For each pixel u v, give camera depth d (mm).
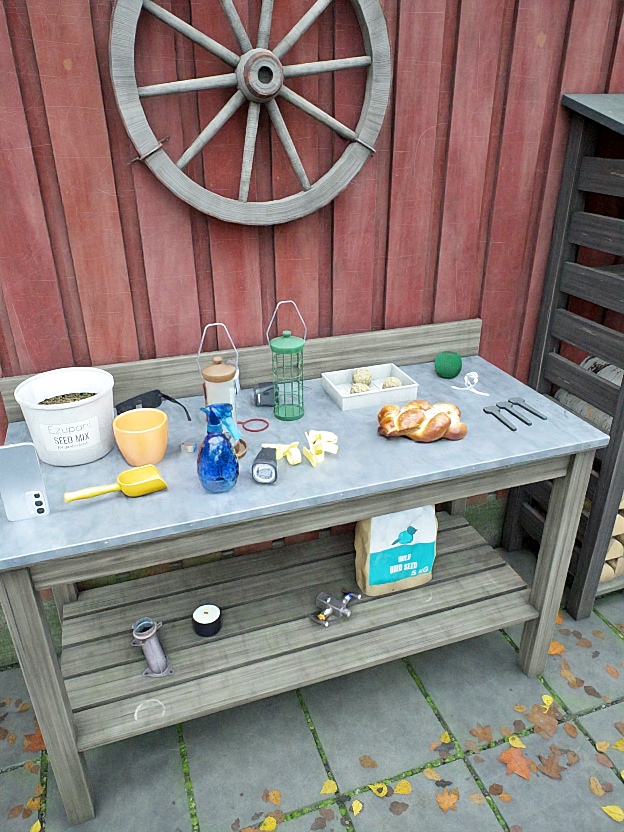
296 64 1462
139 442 1331
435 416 1447
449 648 1961
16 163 1363
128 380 1631
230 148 1494
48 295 1502
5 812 1518
